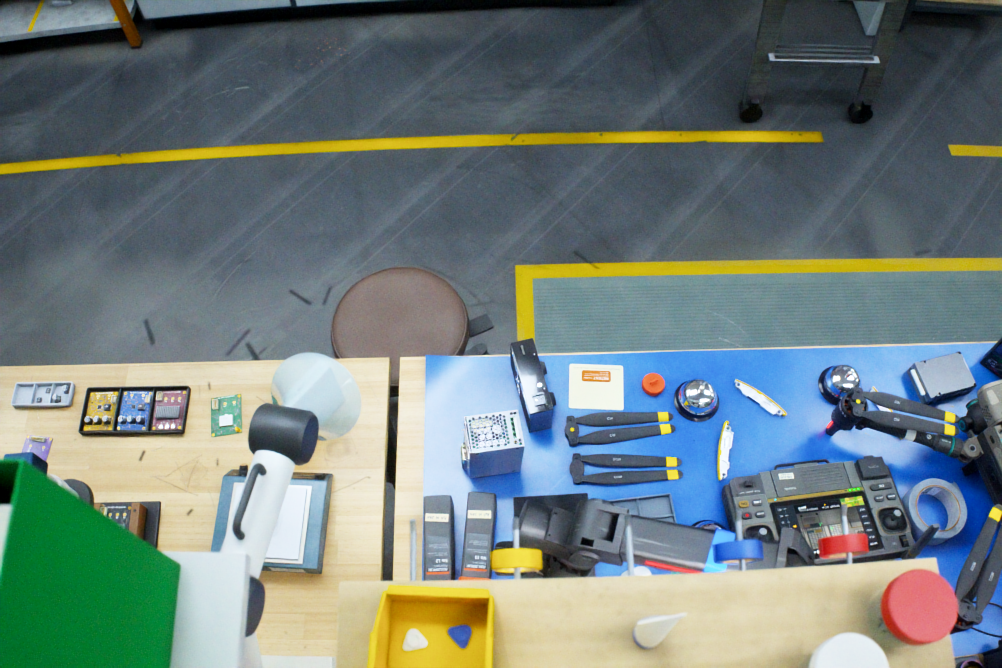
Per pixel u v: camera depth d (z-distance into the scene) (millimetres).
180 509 1472
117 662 637
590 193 2715
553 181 2740
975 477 1462
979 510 1433
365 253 2627
